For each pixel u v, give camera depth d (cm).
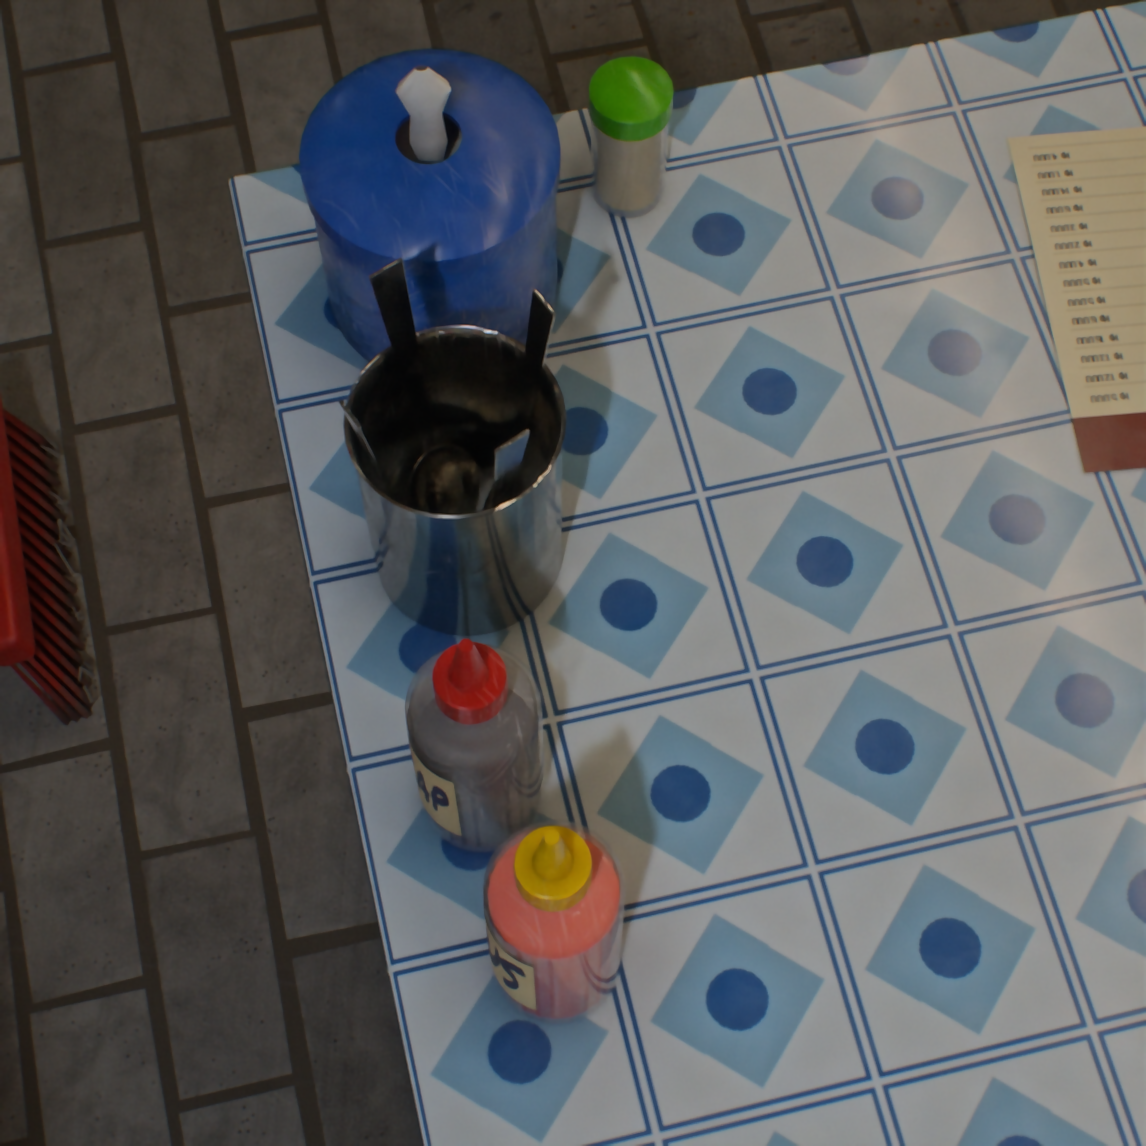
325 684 181.5
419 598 98.8
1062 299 110.4
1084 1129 91.6
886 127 115.4
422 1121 91.7
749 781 98.6
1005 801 98.2
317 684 181.5
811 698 100.5
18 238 201.6
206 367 195.4
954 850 97.1
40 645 176.8
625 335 109.4
